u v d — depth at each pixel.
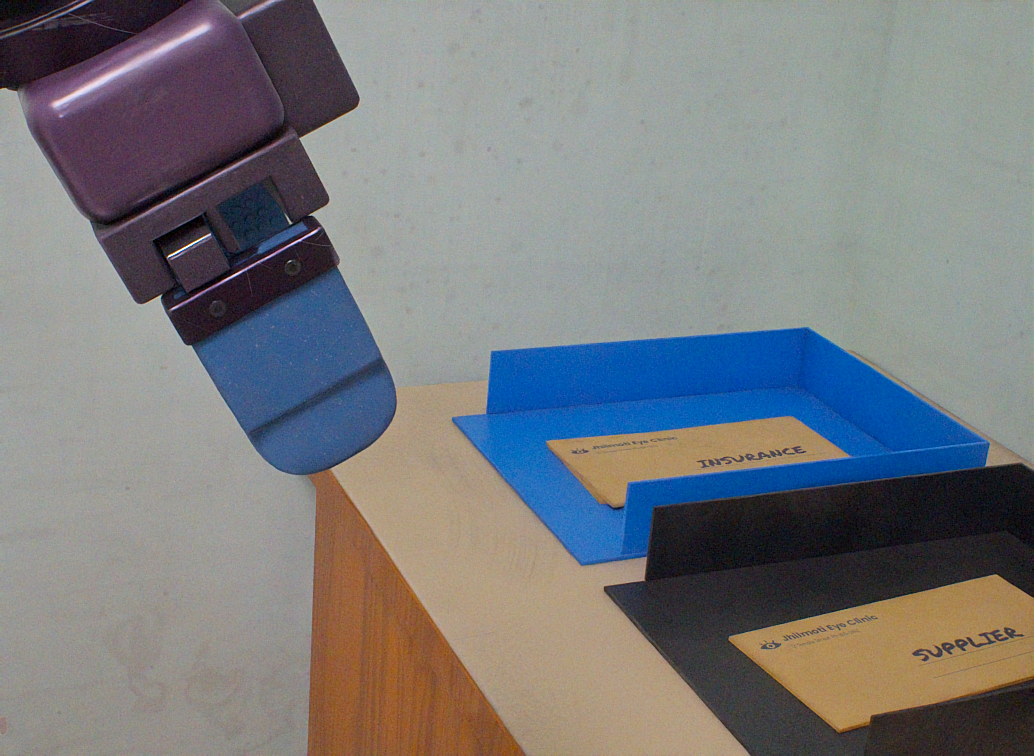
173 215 0.372
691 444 1.283
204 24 0.359
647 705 0.946
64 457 1.307
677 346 1.371
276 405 0.391
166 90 0.360
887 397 1.315
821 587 1.089
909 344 1.470
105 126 0.358
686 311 1.487
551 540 1.132
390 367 1.391
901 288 1.475
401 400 1.349
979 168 1.362
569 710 0.935
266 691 1.467
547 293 1.423
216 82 0.363
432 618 1.023
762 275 1.504
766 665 0.984
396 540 1.115
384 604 1.185
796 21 1.416
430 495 1.185
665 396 1.386
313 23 0.398
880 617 1.050
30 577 1.335
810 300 1.537
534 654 0.989
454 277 1.382
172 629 1.405
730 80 1.413
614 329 1.464
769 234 1.490
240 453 1.367
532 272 1.409
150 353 1.302
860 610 1.057
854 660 0.997
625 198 1.417
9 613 1.340
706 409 1.370
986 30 1.340
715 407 1.376
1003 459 1.327
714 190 1.449
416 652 1.124
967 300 1.390
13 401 1.273
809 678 0.974
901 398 1.297
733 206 1.463
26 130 1.199
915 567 1.126
